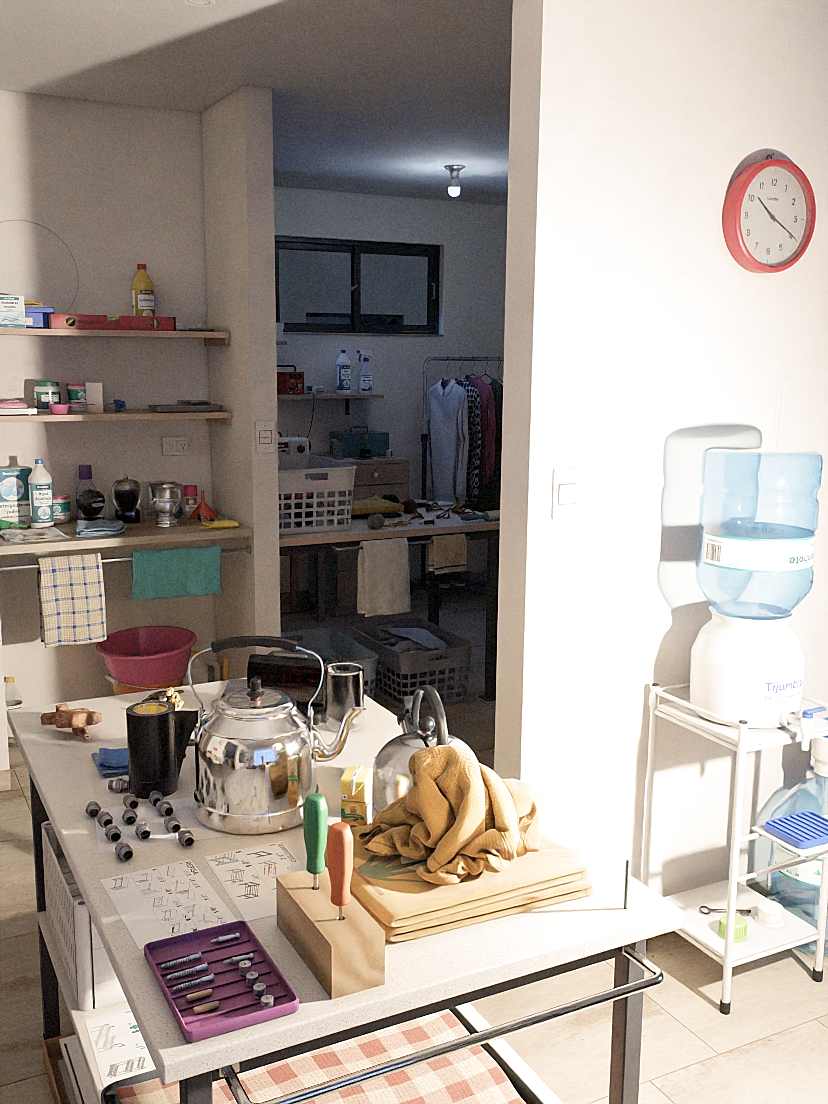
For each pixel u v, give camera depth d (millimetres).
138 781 1859
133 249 4167
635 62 2385
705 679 2548
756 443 2740
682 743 2798
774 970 2724
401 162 5259
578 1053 2396
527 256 2380
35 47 3312
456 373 6808
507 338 2477
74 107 3989
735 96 2526
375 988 1319
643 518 2614
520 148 2372
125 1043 1909
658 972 1435
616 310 2474
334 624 6072
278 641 1786
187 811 1813
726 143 2537
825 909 2644
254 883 1571
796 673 2502
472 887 1483
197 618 4536
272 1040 1238
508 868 1549
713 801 2886
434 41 3193
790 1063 2373
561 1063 2362
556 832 1747
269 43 3232
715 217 2559
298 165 5376
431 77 3613
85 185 4050
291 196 6130
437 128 4443
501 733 2639
